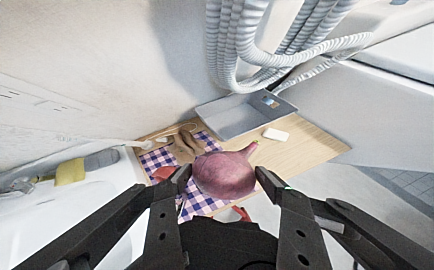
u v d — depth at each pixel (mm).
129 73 171
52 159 286
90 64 139
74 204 421
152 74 188
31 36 101
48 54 116
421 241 697
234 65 162
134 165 339
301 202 52
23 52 108
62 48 116
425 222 734
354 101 252
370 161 315
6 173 269
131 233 250
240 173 86
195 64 204
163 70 189
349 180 887
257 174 98
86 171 311
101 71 152
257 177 98
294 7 176
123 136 362
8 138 190
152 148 387
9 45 101
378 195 824
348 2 120
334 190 866
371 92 222
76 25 106
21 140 206
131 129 339
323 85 278
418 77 185
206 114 390
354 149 327
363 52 212
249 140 364
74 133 251
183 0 119
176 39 152
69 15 99
